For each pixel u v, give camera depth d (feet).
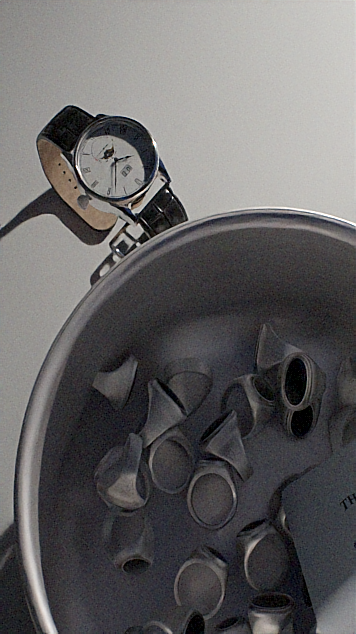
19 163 1.925
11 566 1.638
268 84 2.002
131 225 1.878
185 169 1.925
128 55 2.023
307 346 1.745
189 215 1.887
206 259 1.602
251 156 1.938
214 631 1.524
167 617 1.486
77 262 1.847
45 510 1.542
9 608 1.613
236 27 2.054
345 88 2.001
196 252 1.578
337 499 1.498
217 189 1.909
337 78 2.010
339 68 2.019
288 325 1.742
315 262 1.617
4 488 1.686
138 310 1.610
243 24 2.057
